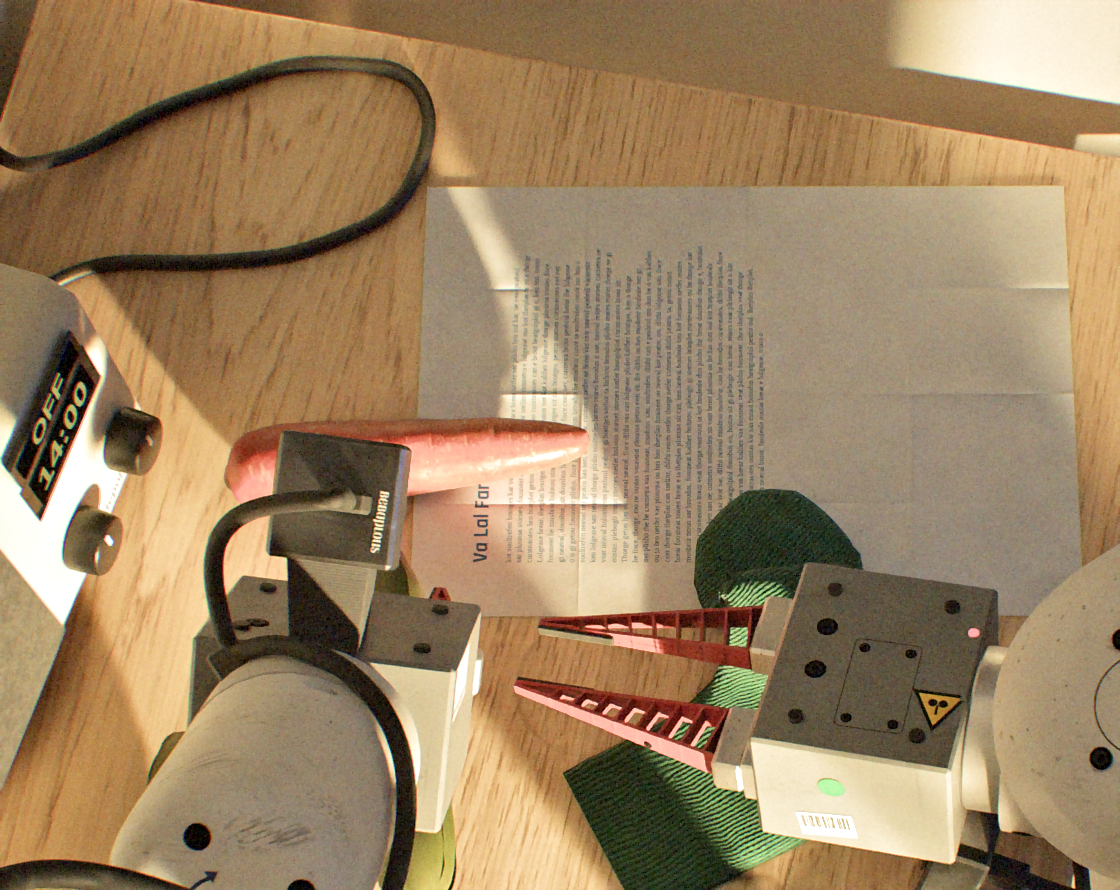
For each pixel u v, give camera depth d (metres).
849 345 1.146
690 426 1.133
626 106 1.186
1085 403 1.137
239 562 1.114
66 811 1.078
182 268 1.155
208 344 1.148
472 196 1.170
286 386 1.141
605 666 1.098
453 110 1.186
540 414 1.135
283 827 0.713
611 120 1.184
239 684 0.805
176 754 0.756
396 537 0.838
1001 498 1.122
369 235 1.165
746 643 1.067
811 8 1.165
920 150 1.179
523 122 1.184
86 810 1.078
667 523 1.118
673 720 0.978
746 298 1.153
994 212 1.167
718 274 1.157
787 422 1.134
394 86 1.190
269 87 1.190
